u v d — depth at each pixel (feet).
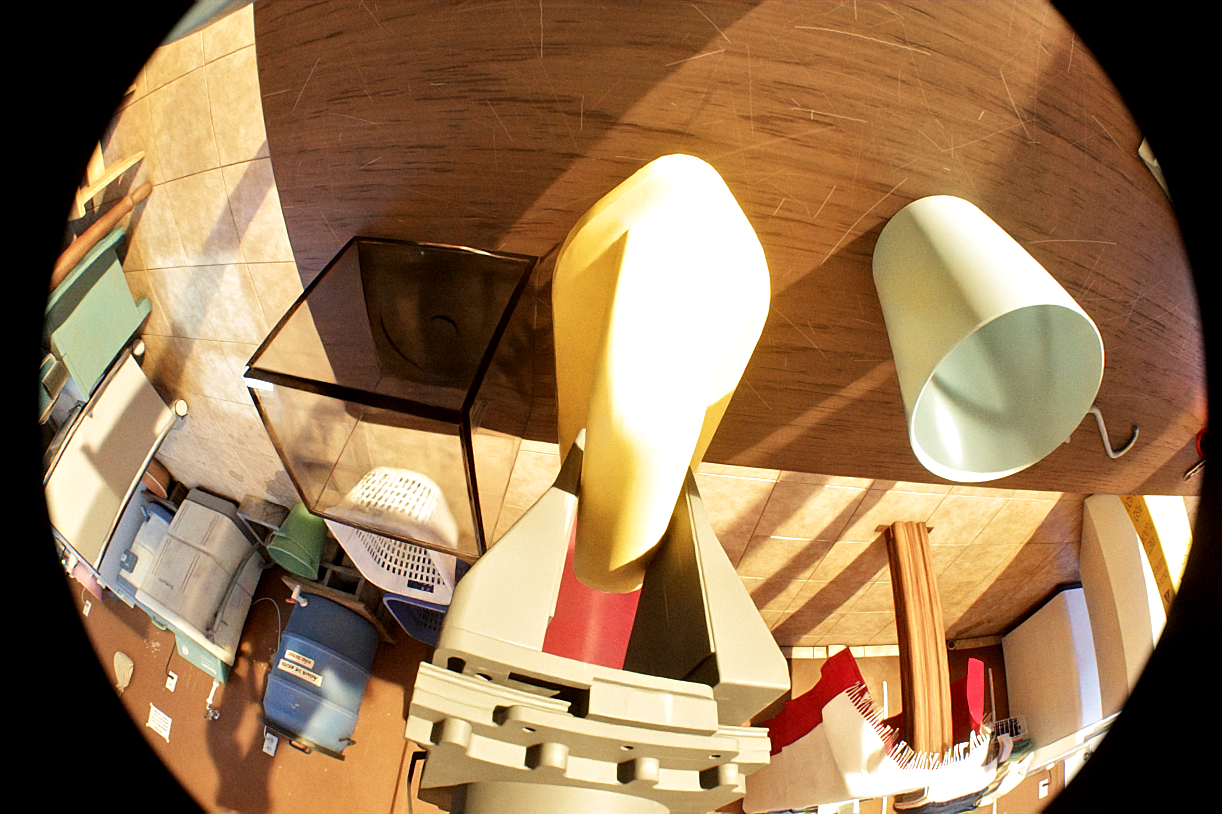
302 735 5.037
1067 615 5.763
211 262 3.749
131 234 3.490
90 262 2.990
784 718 5.584
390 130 0.502
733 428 0.772
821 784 3.803
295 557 5.965
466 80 0.460
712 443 0.799
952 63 0.368
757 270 0.450
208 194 3.226
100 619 6.092
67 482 3.207
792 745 4.871
